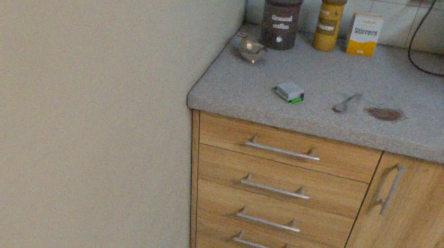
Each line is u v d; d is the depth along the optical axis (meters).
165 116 0.866
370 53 1.254
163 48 0.769
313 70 1.144
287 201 1.134
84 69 0.523
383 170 0.970
